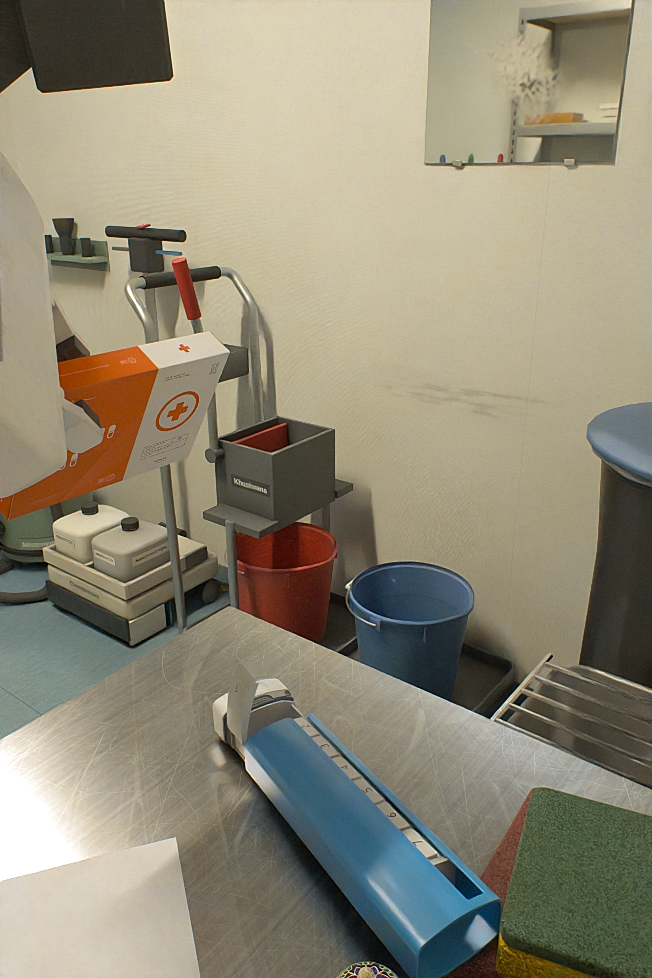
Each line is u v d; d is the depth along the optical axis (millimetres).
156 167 2149
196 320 1658
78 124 2289
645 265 1456
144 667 581
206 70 1942
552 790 409
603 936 331
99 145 2262
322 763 437
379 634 1668
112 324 2480
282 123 1852
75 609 2288
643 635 1146
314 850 405
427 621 1620
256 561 2082
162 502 2608
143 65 265
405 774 477
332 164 1803
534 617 1846
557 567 1767
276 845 428
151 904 393
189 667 580
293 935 377
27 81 2370
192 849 425
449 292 1720
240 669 470
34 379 310
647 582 1118
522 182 1548
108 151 2247
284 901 395
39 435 291
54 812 450
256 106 1883
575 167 1478
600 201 1470
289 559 2110
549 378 1640
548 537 1757
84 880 406
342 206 1821
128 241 2120
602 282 1513
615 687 1089
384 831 388
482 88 1533
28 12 245
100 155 2272
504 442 1751
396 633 1644
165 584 2226
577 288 1546
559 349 1607
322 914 388
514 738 507
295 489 1815
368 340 1893
